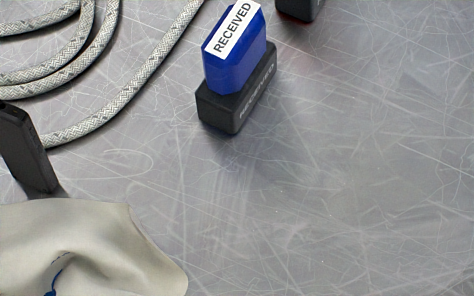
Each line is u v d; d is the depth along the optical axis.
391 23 0.739
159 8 0.752
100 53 0.733
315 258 0.666
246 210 0.682
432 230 0.671
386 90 0.716
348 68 0.724
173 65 0.731
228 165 0.696
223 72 0.647
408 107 0.710
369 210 0.678
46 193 0.692
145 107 0.717
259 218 0.679
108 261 0.629
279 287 0.658
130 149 0.704
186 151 0.702
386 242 0.669
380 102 0.712
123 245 0.660
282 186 0.688
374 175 0.689
